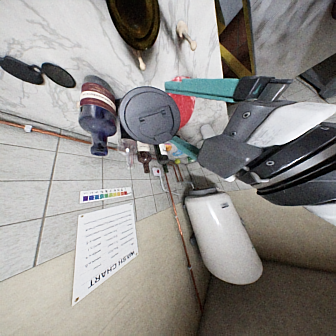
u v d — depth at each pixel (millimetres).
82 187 371
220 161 67
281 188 54
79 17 168
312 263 693
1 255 212
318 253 685
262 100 61
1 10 152
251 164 63
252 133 60
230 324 493
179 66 260
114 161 525
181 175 1074
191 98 348
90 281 291
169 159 1057
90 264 305
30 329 206
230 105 1095
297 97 855
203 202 663
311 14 212
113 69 243
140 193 569
